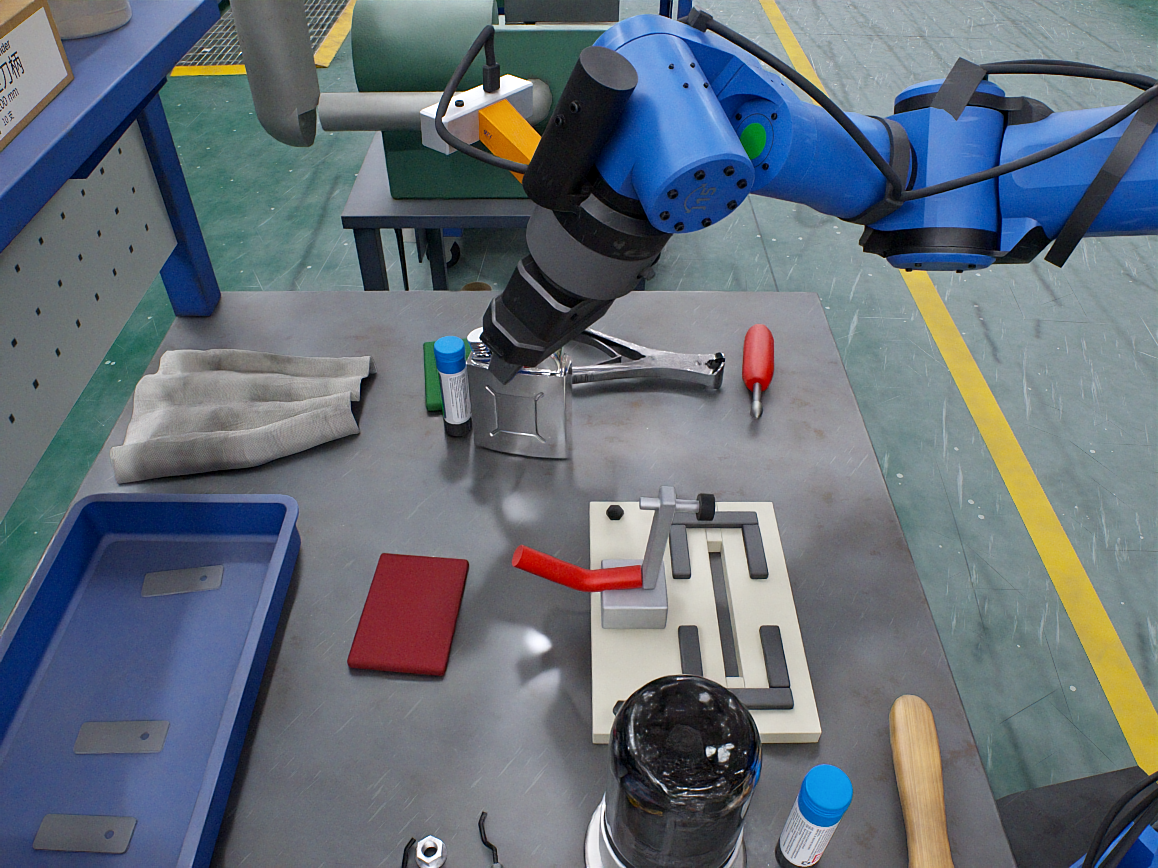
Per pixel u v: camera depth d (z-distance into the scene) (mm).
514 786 546
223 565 670
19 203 408
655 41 492
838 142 558
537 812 533
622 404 816
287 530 643
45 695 585
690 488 737
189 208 864
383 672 606
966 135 597
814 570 672
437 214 1141
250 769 552
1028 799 1216
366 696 592
